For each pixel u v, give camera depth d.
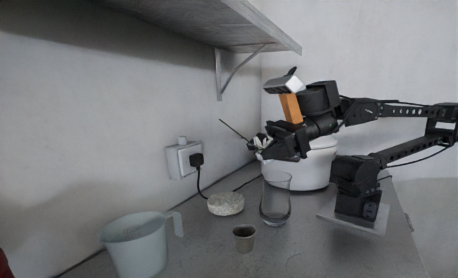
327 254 0.437
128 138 0.467
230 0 0.326
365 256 0.433
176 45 0.548
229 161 0.871
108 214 0.452
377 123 0.918
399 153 0.620
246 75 0.895
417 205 0.970
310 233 0.502
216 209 0.560
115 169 0.451
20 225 0.336
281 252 0.440
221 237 0.484
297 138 0.365
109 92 0.419
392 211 0.604
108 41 0.407
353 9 0.822
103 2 0.370
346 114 0.401
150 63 0.489
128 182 0.482
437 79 0.803
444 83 0.800
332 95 0.398
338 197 0.559
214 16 0.418
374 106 0.437
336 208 0.571
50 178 0.358
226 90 0.779
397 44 0.810
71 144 0.376
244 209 0.604
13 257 0.334
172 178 0.580
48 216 0.364
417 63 0.808
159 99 0.525
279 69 0.985
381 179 0.827
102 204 0.438
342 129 0.975
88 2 0.373
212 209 0.567
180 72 0.572
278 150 0.360
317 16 0.868
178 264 0.406
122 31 0.427
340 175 0.533
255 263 0.411
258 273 0.388
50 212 0.365
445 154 0.871
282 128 0.387
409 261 0.423
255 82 0.979
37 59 0.326
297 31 0.910
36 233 0.354
